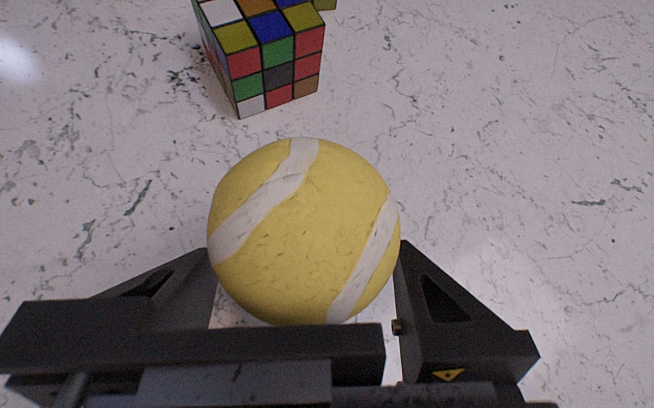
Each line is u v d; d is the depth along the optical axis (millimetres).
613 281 269
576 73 344
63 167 258
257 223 98
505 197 286
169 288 102
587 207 291
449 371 101
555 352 246
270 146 114
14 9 304
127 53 299
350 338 77
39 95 277
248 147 279
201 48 309
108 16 311
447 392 76
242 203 101
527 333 102
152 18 316
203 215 255
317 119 295
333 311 105
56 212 246
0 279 227
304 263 96
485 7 365
